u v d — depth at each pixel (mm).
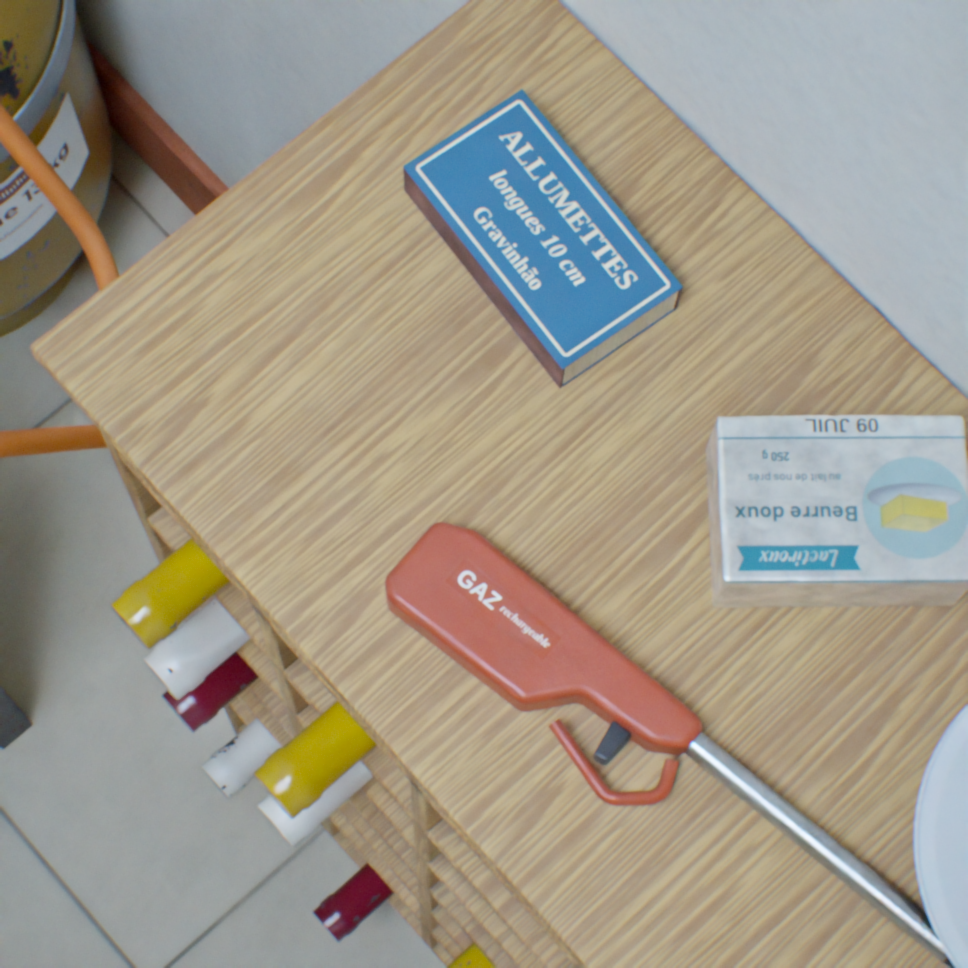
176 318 939
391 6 1172
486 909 1185
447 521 913
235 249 949
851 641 899
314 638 897
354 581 904
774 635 900
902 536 872
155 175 1867
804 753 885
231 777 1481
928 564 868
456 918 1290
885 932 864
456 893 1188
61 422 1799
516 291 919
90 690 1731
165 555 1209
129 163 1870
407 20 1167
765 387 933
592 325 914
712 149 972
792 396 931
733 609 903
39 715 1725
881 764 884
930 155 822
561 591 904
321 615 900
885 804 879
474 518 913
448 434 924
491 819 875
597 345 912
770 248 952
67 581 1758
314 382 931
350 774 1158
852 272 944
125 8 1620
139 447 921
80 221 1398
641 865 871
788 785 881
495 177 934
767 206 958
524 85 974
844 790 881
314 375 932
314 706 1109
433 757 883
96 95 1667
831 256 949
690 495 918
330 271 946
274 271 946
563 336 913
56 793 1706
